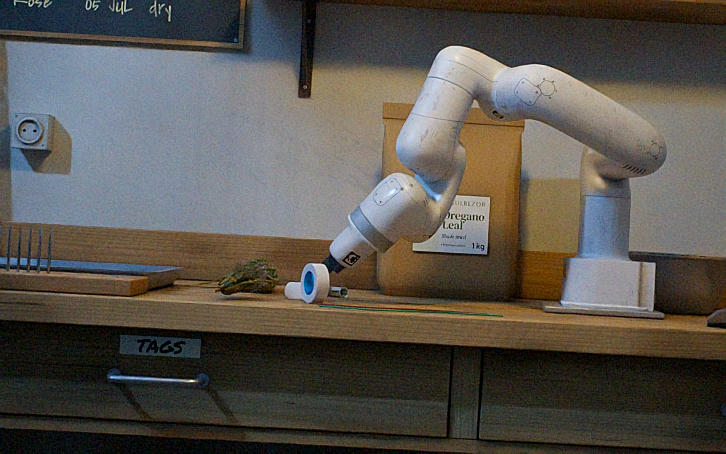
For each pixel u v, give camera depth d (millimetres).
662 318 1852
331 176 2327
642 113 2338
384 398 1680
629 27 2343
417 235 1827
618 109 1811
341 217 2325
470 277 2129
